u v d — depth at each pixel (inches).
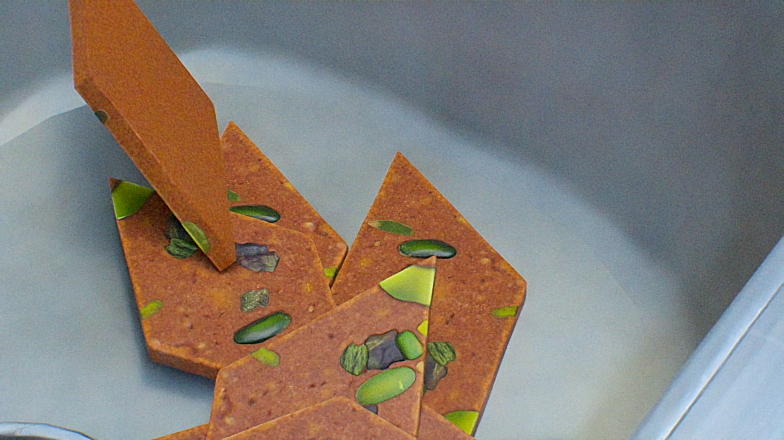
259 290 13.61
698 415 6.96
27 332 13.87
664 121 13.64
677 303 13.81
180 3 15.86
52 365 13.62
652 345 13.67
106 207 14.85
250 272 13.74
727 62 12.83
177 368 13.29
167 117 14.08
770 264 7.57
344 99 15.74
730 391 7.03
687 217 13.67
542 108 14.53
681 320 13.70
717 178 13.22
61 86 15.82
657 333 13.73
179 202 13.58
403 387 12.44
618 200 14.41
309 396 12.45
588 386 13.40
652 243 14.17
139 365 13.61
